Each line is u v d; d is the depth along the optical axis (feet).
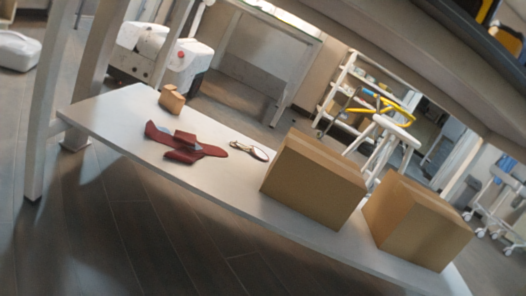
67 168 2.803
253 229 3.597
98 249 2.214
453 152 11.523
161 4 10.321
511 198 10.822
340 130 11.484
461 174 3.975
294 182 2.660
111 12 2.506
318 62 10.665
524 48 1.812
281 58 10.744
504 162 10.853
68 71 4.789
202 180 2.437
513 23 9.009
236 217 3.648
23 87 3.556
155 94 3.596
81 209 2.468
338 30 3.483
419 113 19.516
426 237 2.770
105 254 2.213
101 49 2.655
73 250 2.059
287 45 10.546
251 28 10.431
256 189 2.753
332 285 3.310
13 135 2.685
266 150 3.760
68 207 2.394
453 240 2.782
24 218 1.998
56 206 2.317
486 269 6.455
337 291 3.247
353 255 2.518
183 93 5.650
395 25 1.439
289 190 2.694
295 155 2.577
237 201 2.420
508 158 10.762
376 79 9.613
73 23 7.767
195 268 2.610
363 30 3.014
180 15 3.557
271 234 3.683
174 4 10.086
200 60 5.631
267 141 6.706
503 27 1.641
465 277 5.331
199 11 5.871
